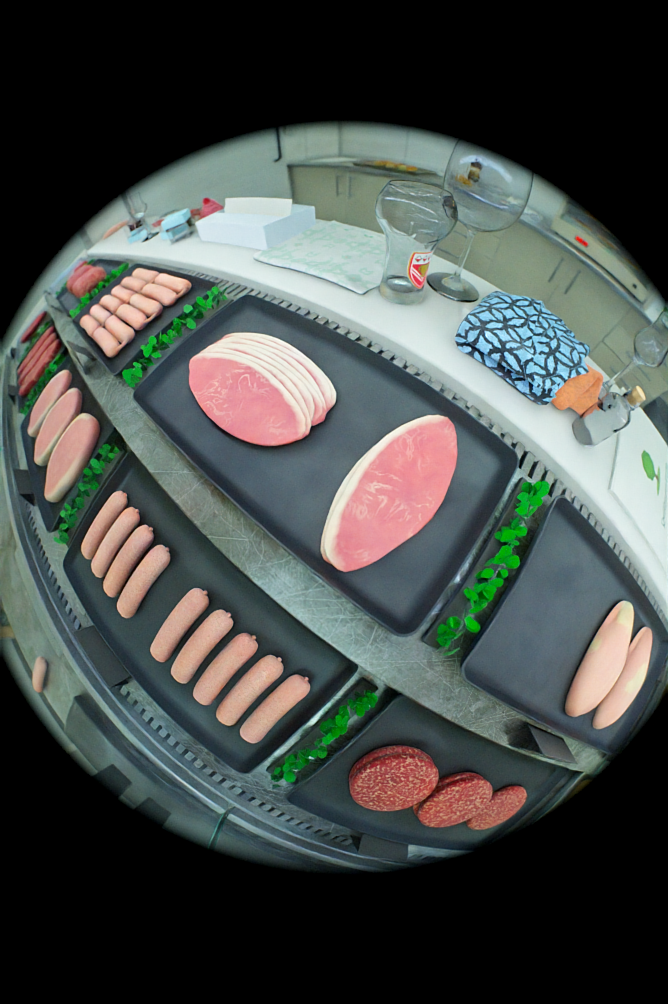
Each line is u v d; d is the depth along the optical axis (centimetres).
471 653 18.3
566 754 13.3
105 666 20.9
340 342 26.3
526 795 18.0
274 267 30.4
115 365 27.7
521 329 21.4
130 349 28.4
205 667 24.6
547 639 19.9
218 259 32.0
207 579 27.1
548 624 20.3
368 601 20.8
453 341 26.5
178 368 26.9
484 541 22.7
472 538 21.1
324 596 21.5
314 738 22.4
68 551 25.4
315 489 23.4
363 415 25.2
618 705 14.6
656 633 18.3
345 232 33.0
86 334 30.3
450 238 94.9
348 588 20.9
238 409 23.9
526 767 20.0
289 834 17.1
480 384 25.1
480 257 95.0
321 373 25.5
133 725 20.6
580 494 23.6
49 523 27.1
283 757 21.5
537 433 23.8
